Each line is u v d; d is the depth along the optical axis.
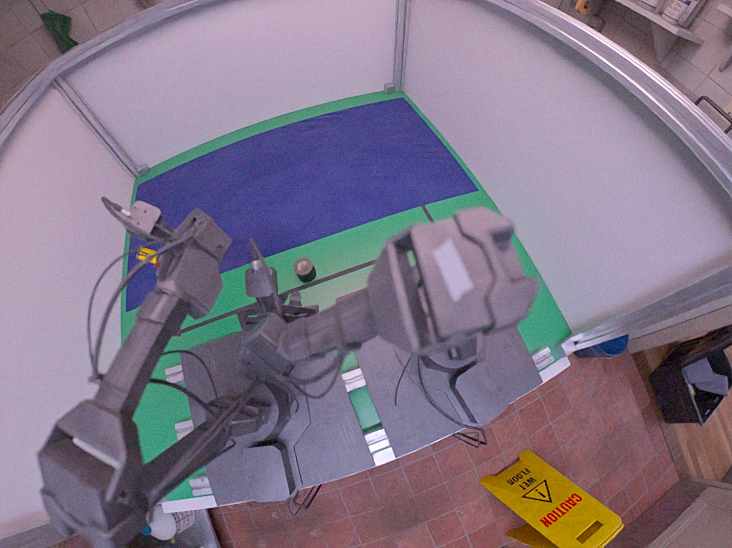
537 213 0.650
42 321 0.385
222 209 0.824
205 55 0.685
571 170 0.495
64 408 0.370
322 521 0.995
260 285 0.410
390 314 0.222
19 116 0.337
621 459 1.016
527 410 1.190
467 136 0.813
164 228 0.346
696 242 0.275
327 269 0.730
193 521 0.814
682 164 0.263
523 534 0.821
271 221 0.797
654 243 0.355
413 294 0.231
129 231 0.315
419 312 0.226
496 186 0.777
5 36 0.484
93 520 0.111
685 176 0.264
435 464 1.108
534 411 1.185
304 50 0.815
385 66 0.982
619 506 0.901
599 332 0.512
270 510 1.009
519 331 0.606
